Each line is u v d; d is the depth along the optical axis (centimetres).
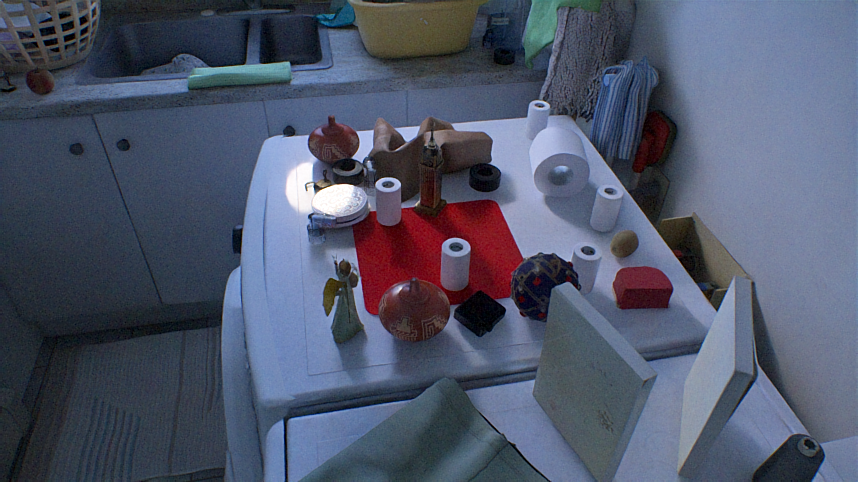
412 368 86.0
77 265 187.0
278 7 201.3
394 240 106.5
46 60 161.5
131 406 189.6
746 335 65.4
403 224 109.9
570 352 71.5
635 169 133.2
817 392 94.9
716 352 71.5
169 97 156.7
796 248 96.2
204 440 181.8
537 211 114.5
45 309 195.1
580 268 94.8
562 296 69.7
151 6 198.9
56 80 160.3
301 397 82.1
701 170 118.5
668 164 129.6
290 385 83.2
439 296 88.3
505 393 84.0
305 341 89.1
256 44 180.7
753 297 107.5
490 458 74.3
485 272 101.0
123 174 171.0
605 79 126.8
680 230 124.2
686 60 119.2
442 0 165.0
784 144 96.3
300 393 82.3
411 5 162.1
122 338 211.2
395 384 84.4
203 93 158.0
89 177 169.4
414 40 172.1
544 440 78.5
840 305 88.8
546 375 78.4
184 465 174.9
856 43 81.2
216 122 167.0
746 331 65.8
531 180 122.2
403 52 174.3
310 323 91.7
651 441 78.8
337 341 88.6
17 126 156.0
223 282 203.4
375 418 80.3
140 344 207.9
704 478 75.0
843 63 83.6
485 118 184.1
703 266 120.6
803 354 97.1
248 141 172.7
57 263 185.0
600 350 65.8
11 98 152.3
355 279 85.3
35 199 170.1
